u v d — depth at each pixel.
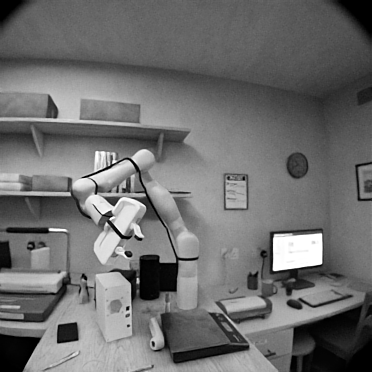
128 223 0.578
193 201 1.591
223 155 1.675
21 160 1.334
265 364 0.548
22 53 1.316
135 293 1.029
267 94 1.818
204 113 1.663
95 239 1.413
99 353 0.597
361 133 1.587
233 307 1.115
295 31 1.170
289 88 1.849
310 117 1.918
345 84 1.693
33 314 0.731
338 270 1.766
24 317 0.721
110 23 1.143
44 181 1.169
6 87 1.333
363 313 1.037
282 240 1.535
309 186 1.854
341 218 1.773
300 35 1.199
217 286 1.588
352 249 1.648
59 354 0.570
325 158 1.925
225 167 1.672
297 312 1.130
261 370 0.524
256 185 1.725
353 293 1.295
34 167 1.352
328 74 1.579
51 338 0.646
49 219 1.353
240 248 1.653
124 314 0.695
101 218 0.653
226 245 1.628
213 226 1.614
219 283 1.594
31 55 1.353
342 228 1.758
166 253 1.517
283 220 1.763
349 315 1.596
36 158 1.359
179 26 1.186
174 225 0.977
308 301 1.220
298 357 1.200
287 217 1.775
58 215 1.369
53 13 1.019
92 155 1.447
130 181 1.260
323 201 1.882
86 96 1.463
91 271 1.392
